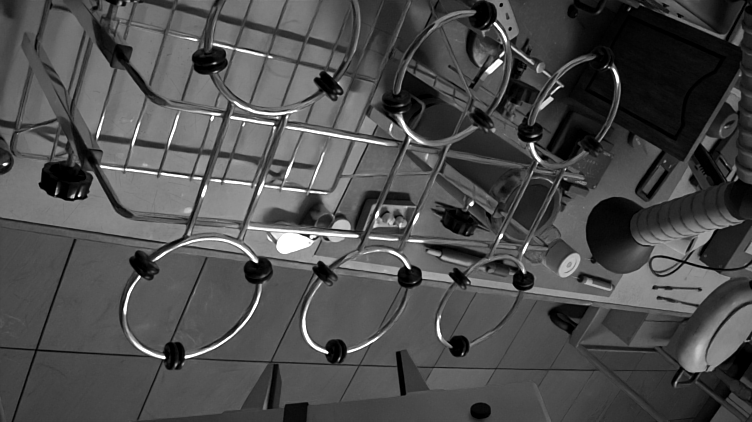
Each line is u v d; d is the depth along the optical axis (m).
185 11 0.721
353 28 0.435
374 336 0.578
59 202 0.747
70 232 0.769
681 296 1.570
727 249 1.472
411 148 0.508
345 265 1.001
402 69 0.467
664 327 2.761
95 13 0.490
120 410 1.975
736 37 1.193
